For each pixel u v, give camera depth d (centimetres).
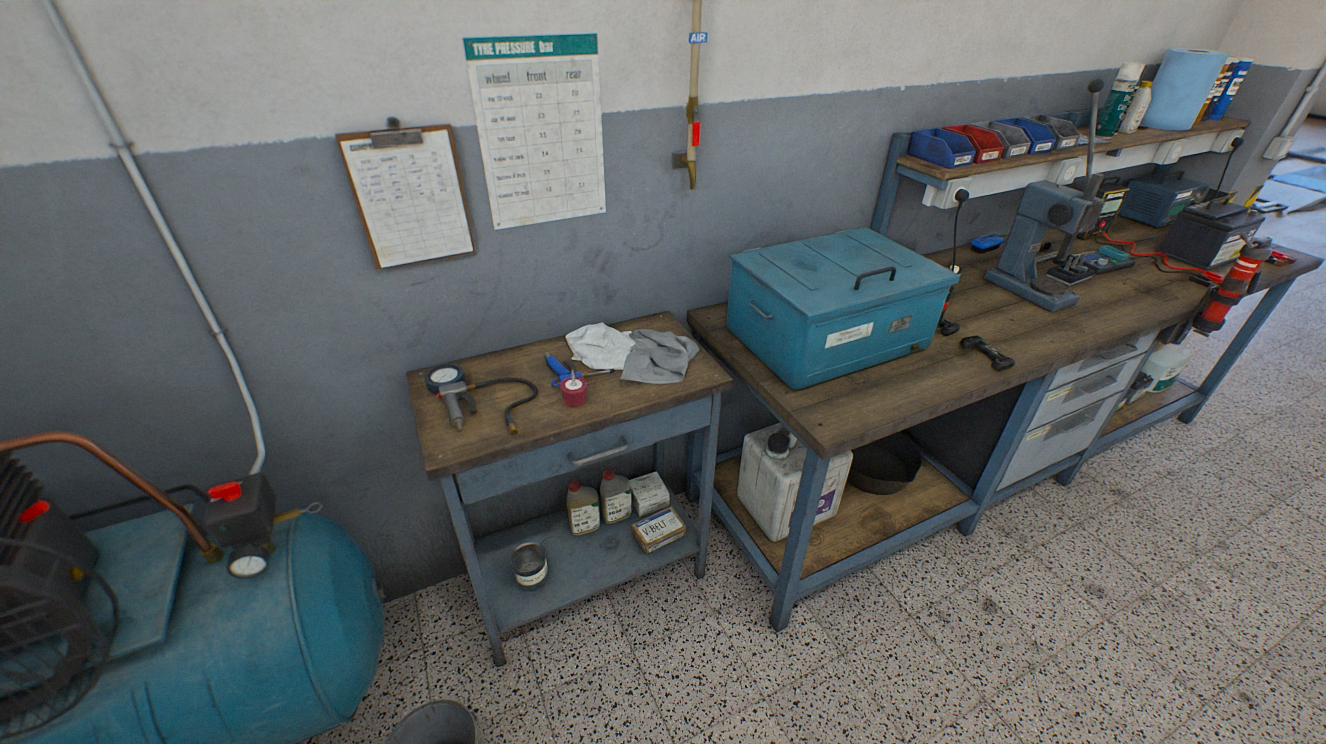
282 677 112.8
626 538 196.5
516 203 141.8
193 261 118.4
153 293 118.2
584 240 155.7
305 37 107.5
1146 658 183.8
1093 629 191.4
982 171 177.3
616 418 140.8
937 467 226.4
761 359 160.0
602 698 170.9
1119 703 172.4
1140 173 263.9
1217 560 214.6
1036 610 196.7
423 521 183.1
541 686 173.4
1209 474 250.8
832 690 174.0
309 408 146.2
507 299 154.8
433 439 131.4
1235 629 192.3
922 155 181.2
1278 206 506.6
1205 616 196.0
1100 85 170.7
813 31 153.1
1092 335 177.0
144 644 100.5
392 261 134.2
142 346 122.4
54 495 130.3
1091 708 171.1
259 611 113.7
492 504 192.6
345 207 125.6
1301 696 175.0
